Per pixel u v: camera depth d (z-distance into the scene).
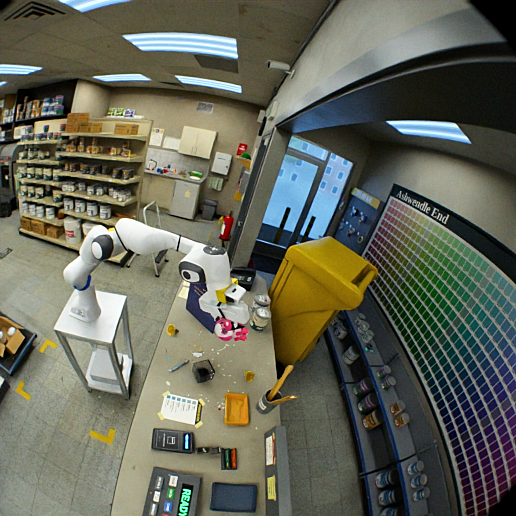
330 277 1.485
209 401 0.874
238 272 1.781
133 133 2.065
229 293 0.721
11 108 2.030
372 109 0.320
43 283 2.027
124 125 1.919
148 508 0.368
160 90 3.676
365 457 1.249
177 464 0.581
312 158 3.439
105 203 2.517
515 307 0.621
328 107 0.449
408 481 0.738
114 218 2.637
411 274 1.964
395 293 2.166
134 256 2.860
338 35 0.347
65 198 2.340
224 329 0.805
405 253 2.120
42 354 1.372
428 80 0.119
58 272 2.283
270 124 1.752
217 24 0.926
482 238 1.051
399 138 2.133
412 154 2.080
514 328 0.588
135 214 2.906
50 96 2.327
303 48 0.841
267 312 1.341
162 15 0.766
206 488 0.521
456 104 0.118
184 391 0.881
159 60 1.848
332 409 1.852
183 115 4.047
